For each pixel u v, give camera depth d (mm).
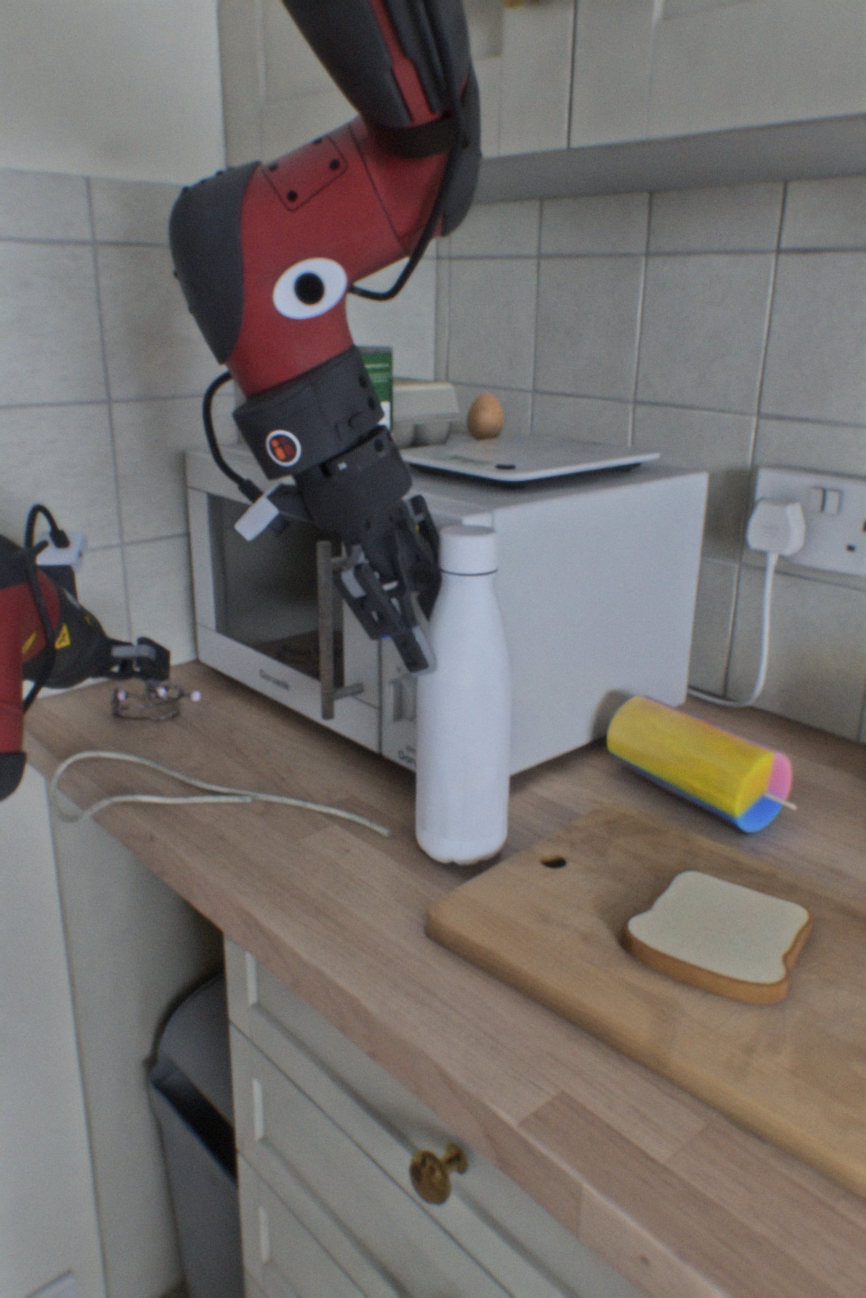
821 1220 496
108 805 895
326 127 959
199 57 1049
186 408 1130
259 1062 869
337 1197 829
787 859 809
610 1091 572
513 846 821
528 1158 545
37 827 1147
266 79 1023
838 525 946
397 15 475
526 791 912
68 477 1062
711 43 662
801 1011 608
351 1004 651
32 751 1018
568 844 786
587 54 732
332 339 655
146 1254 1394
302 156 616
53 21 951
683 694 1070
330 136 617
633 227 1086
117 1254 1360
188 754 975
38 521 1052
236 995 874
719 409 1056
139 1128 1329
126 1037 1277
